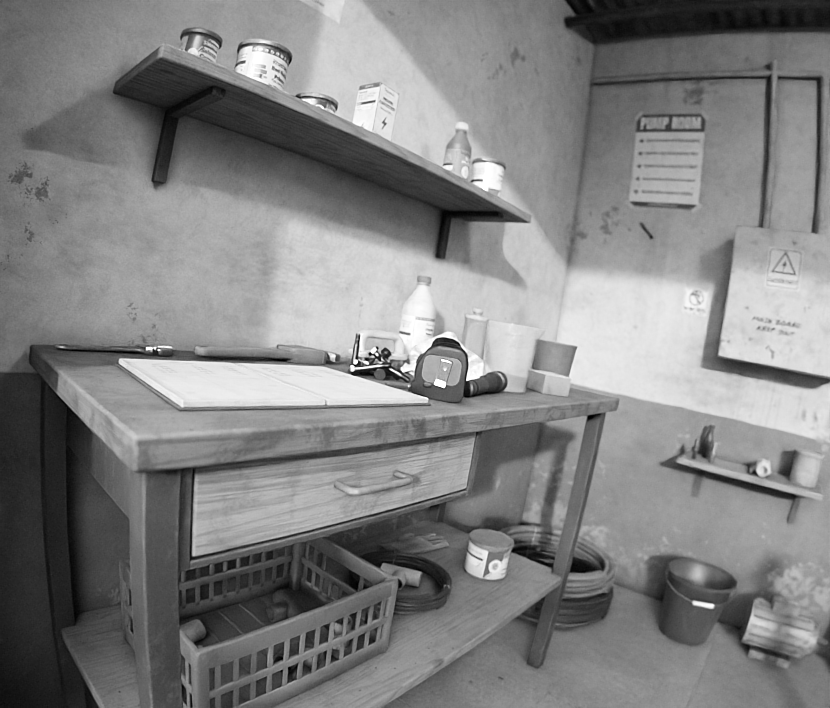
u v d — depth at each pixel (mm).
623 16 1715
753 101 1691
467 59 1459
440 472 812
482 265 1723
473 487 1958
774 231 1549
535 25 1710
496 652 1502
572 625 1662
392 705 1202
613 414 2102
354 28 1121
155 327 929
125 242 849
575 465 2206
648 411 2007
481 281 1736
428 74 1347
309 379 787
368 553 1294
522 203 1848
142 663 473
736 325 1645
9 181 668
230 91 742
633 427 2046
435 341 1112
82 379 565
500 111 1640
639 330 2033
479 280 1726
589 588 1677
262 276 1095
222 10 867
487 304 1790
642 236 2018
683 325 1917
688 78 1851
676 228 1926
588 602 1673
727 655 1535
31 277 732
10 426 743
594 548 1969
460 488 868
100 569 907
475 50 1479
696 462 1702
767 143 1672
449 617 1122
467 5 1407
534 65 1750
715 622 1598
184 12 811
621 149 2060
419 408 753
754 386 1741
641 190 2011
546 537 2095
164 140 839
